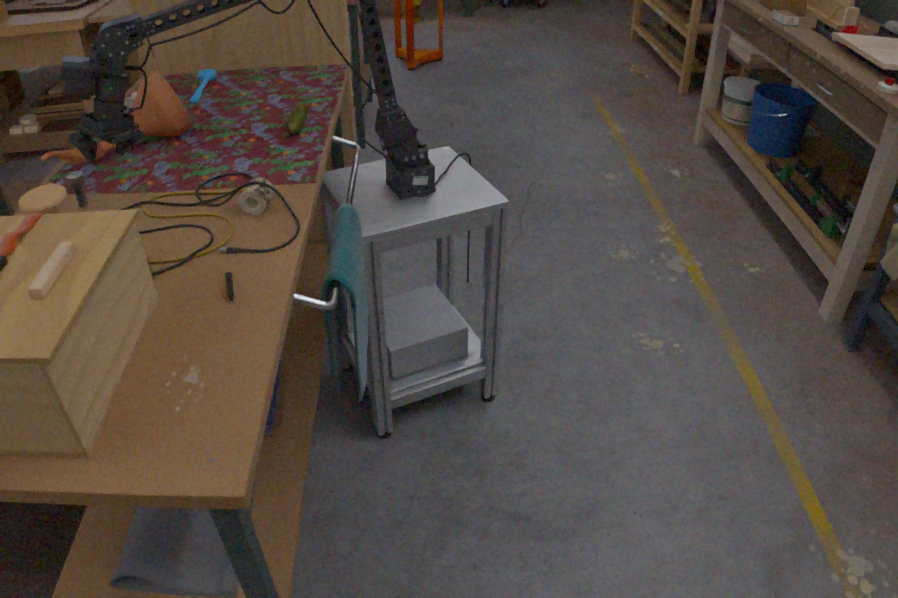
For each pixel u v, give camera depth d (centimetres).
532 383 198.4
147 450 75.8
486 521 160.5
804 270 246.0
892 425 182.4
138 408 81.1
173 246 110.3
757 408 189.5
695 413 188.4
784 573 146.4
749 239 262.8
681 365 204.4
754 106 275.7
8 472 72.0
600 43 469.3
